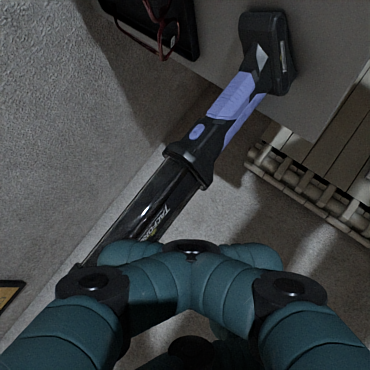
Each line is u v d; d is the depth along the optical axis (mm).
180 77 1060
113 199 1178
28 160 709
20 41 535
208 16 421
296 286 81
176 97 1120
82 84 710
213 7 401
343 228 1045
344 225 1041
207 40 465
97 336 65
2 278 889
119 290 78
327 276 1058
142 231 329
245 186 1165
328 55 348
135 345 1051
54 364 55
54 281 1130
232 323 84
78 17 601
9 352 58
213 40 456
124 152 1043
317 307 73
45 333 62
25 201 781
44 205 853
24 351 57
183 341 116
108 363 66
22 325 1099
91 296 75
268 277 86
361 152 1060
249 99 365
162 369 103
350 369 55
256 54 359
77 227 1075
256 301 79
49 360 55
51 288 1125
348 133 1081
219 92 1279
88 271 86
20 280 972
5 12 489
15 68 556
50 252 1024
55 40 589
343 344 61
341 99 390
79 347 61
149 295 84
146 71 882
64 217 971
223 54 468
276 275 87
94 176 976
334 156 1064
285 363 63
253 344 82
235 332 85
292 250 1090
